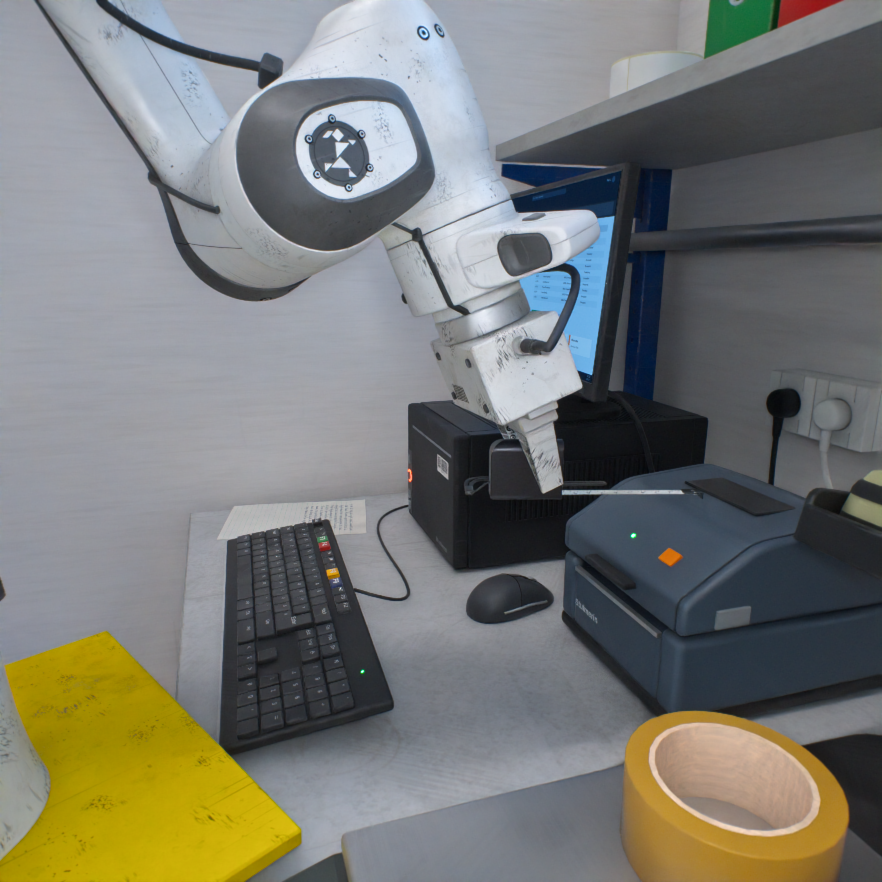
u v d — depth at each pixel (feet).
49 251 3.178
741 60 1.868
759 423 3.469
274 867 1.493
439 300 1.430
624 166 2.344
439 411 3.188
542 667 2.226
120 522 3.557
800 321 3.184
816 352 3.112
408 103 1.266
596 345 2.497
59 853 1.386
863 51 1.698
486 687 2.120
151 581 3.677
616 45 3.754
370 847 1.258
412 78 1.300
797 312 3.196
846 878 1.206
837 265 2.978
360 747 1.857
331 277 3.585
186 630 2.444
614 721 1.967
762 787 1.317
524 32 3.590
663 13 3.792
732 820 1.325
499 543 2.907
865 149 2.820
